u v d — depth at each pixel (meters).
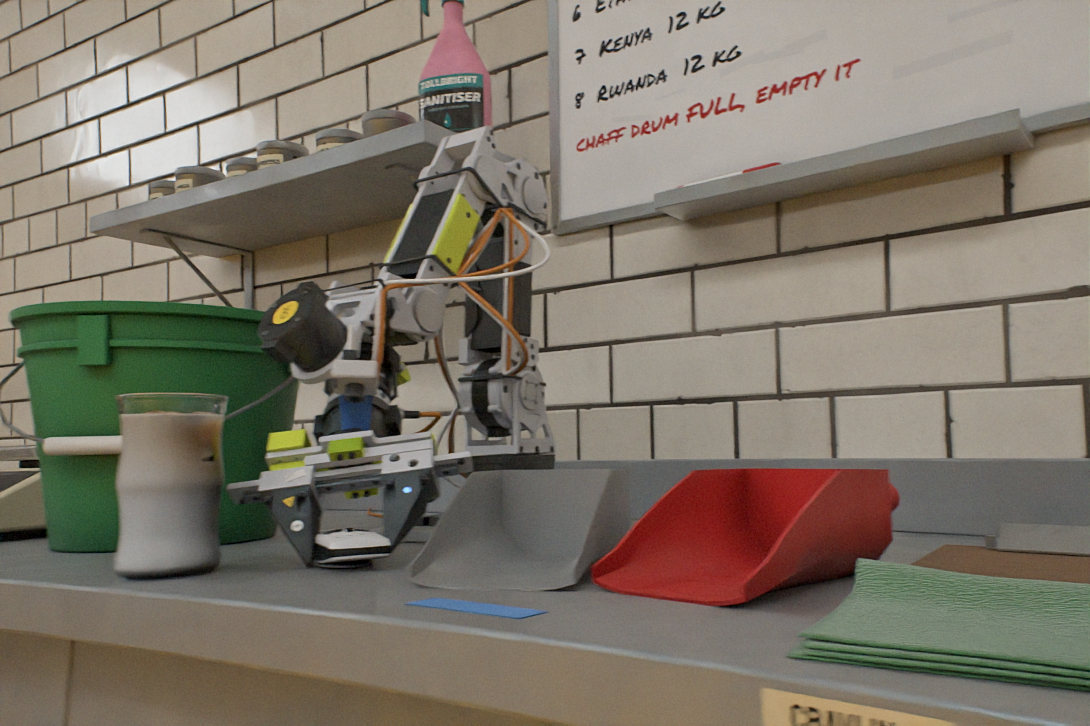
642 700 0.405
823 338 1.090
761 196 1.104
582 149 1.298
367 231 1.580
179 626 0.615
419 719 0.543
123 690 0.725
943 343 1.012
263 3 1.769
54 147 2.211
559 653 0.433
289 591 0.613
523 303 1.022
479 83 1.271
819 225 1.100
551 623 0.473
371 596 0.580
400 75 1.545
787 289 1.119
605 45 1.282
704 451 1.175
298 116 1.700
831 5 1.094
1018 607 0.471
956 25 1.013
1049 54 0.960
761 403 1.132
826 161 1.018
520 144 1.384
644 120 1.238
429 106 1.283
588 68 1.298
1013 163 0.984
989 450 0.982
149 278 1.970
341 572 0.705
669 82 1.218
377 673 0.505
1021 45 0.975
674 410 1.204
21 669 0.814
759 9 1.148
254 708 0.633
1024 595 0.478
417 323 0.873
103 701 0.740
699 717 0.389
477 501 0.732
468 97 1.268
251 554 0.862
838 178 1.043
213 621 0.594
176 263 1.915
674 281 1.213
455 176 1.043
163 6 1.964
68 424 0.927
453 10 1.297
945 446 1.006
